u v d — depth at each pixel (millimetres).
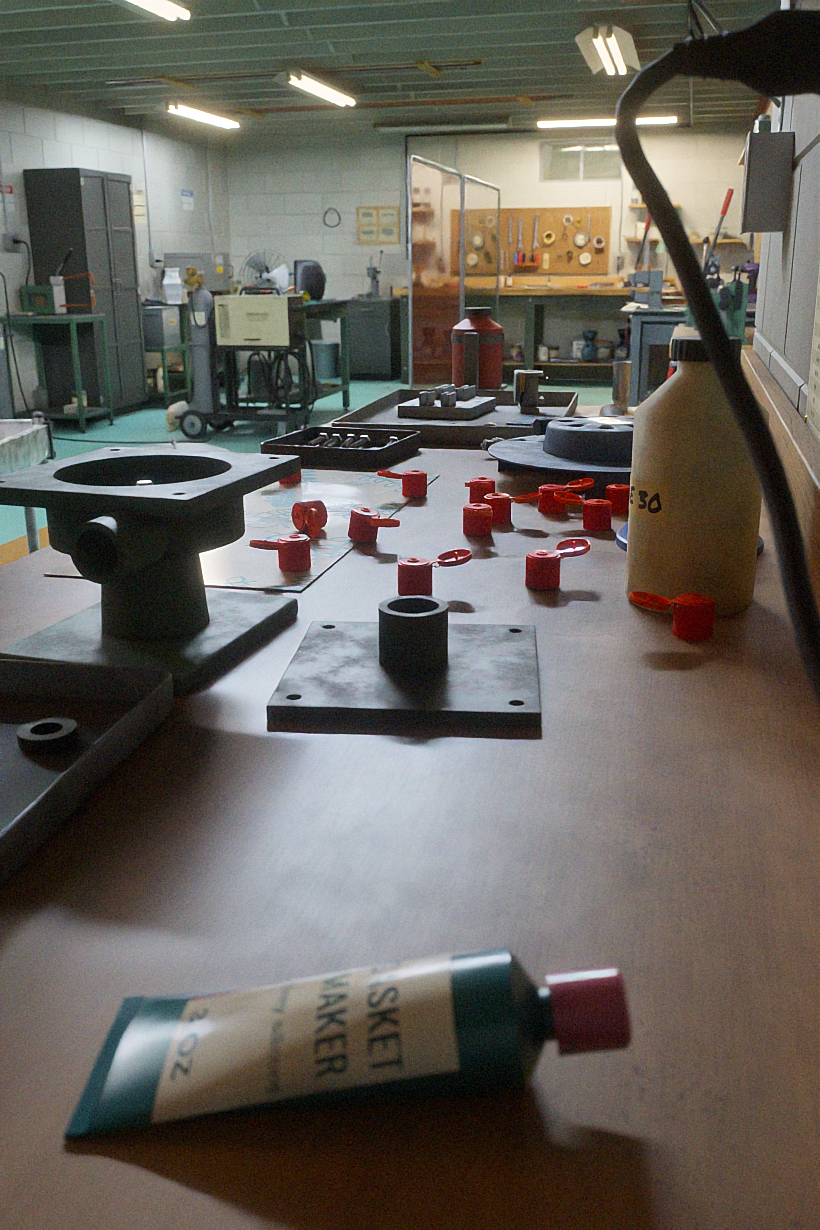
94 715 541
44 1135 282
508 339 10925
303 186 10963
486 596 740
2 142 7484
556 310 10727
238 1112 282
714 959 352
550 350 10578
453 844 424
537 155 10337
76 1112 288
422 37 6452
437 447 1343
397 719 535
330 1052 283
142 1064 299
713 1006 330
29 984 343
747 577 696
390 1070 280
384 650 584
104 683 556
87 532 542
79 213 7725
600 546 868
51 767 485
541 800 458
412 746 511
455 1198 263
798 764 489
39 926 373
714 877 399
